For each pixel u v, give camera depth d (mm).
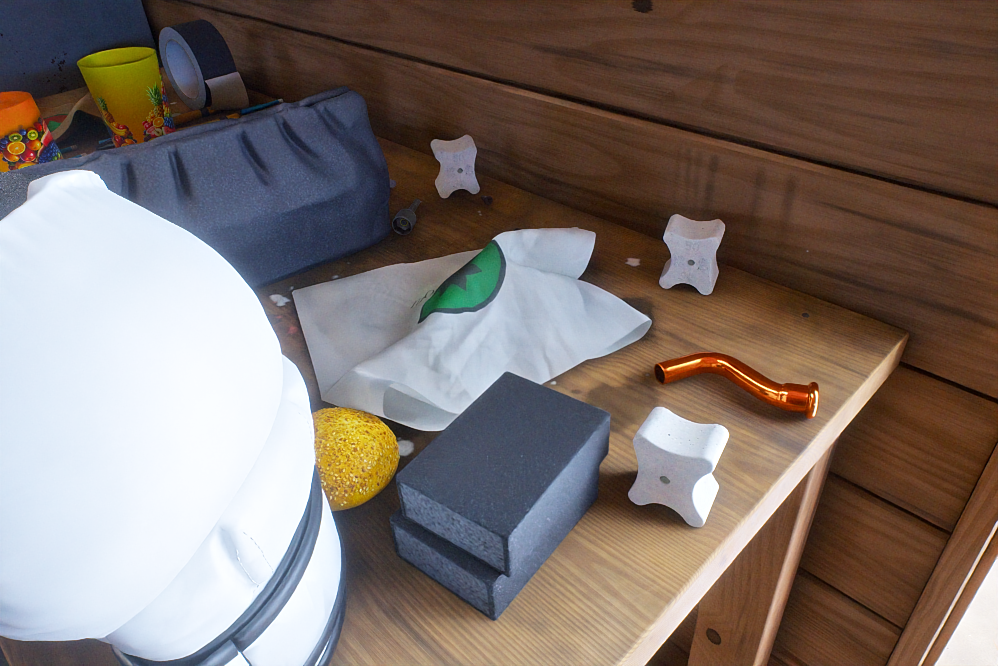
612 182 677
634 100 618
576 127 678
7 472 162
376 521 408
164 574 195
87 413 171
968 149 455
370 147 632
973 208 470
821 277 567
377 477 409
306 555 290
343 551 352
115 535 176
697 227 564
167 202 536
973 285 489
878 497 631
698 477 371
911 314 529
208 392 196
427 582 374
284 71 1015
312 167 593
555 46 652
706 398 477
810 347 515
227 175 558
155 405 182
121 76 762
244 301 228
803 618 761
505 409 389
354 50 875
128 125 793
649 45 583
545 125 705
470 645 345
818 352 510
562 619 353
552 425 378
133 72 766
